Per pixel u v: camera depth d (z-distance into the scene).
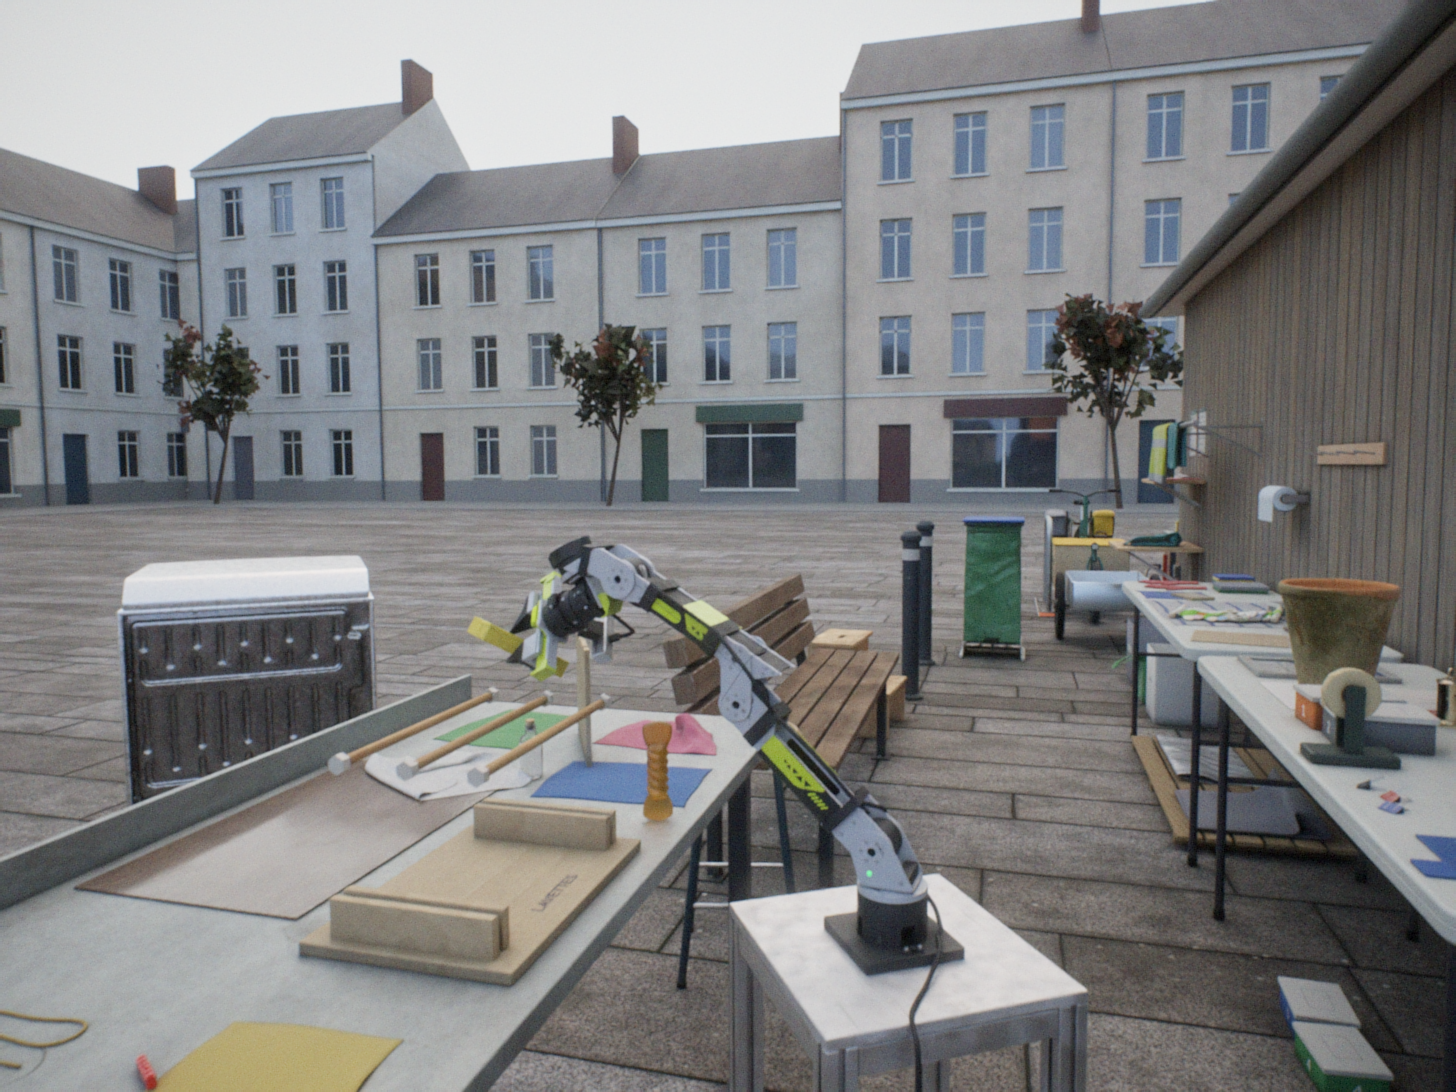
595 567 1.442
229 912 1.203
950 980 1.243
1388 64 2.736
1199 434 5.979
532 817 1.373
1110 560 8.360
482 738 1.961
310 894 1.244
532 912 1.163
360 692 3.380
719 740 1.938
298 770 1.725
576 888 1.228
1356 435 3.474
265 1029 0.950
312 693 3.307
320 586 3.302
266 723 3.258
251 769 1.617
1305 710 2.171
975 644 7.109
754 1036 1.451
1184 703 4.951
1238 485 5.224
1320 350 3.887
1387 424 3.193
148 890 1.259
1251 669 2.719
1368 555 3.344
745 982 1.441
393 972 1.057
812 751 1.326
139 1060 0.886
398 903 1.087
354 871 1.314
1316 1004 2.281
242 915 1.194
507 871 1.282
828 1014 1.169
